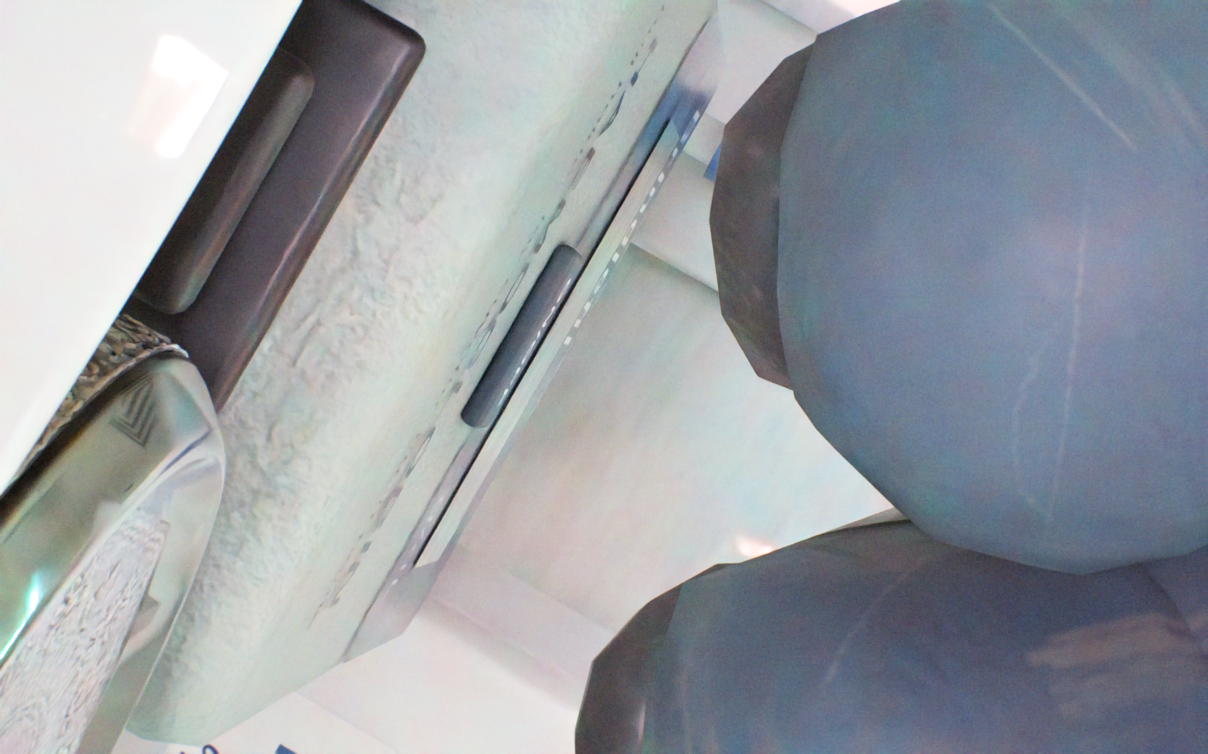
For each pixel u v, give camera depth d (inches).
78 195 7.42
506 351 13.72
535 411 24.91
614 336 24.85
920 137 2.54
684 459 24.84
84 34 7.43
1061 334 2.48
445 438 13.73
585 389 24.88
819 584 2.93
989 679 2.85
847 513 24.76
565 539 24.92
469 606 18.69
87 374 8.55
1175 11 2.56
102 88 7.44
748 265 2.74
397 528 13.87
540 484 24.92
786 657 2.89
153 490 8.63
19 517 8.10
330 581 12.55
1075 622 2.90
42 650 8.86
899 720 2.82
